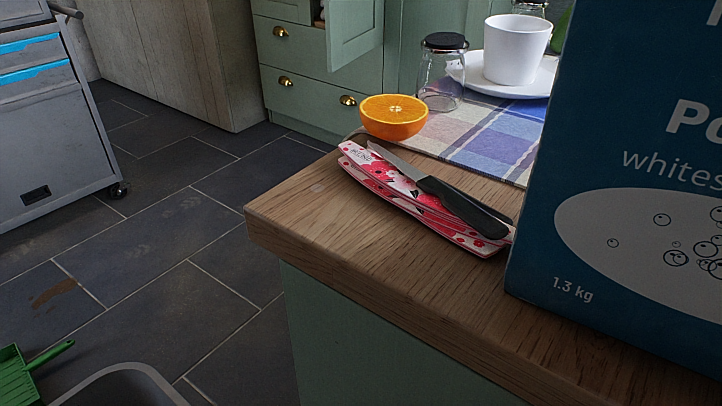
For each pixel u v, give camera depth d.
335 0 1.454
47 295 1.527
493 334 0.285
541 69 0.626
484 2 1.515
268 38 2.225
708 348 0.250
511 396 0.296
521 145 0.472
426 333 0.319
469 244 0.342
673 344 0.261
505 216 0.374
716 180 0.207
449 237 0.351
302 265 0.379
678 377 0.260
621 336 0.278
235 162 2.218
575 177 0.243
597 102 0.218
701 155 0.205
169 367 1.305
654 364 0.267
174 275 1.601
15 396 1.229
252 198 1.974
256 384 1.261
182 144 2.365
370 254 0.344
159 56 2.519
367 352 0.383
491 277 0.325
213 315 1.457
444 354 0.321
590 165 0.235
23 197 1.673
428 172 0.437
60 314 1.462
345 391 0.445
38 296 1.524
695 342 0.252
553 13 1.906
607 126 0.221
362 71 1.968
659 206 0.226
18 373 1.287
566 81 0.222
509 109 0.542
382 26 1.786
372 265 0.335
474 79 0.598
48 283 1.572
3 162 1.588
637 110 0.211
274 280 1.580
